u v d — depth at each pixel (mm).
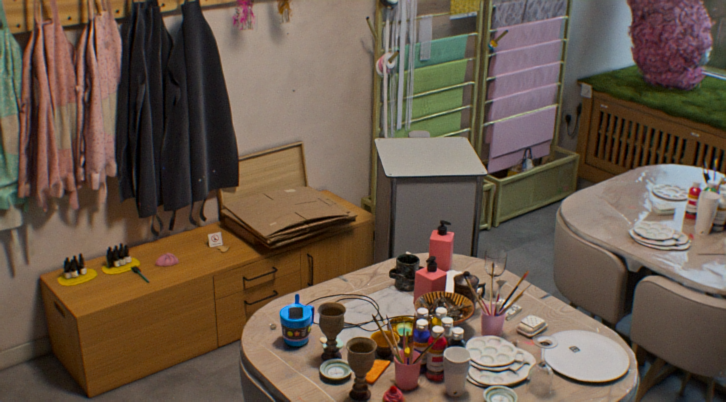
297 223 3963
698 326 3050
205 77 3803
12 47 3219
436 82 4692
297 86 4269
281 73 4180
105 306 3497
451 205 3676
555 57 5280
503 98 5081
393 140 3954
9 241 3590
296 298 2677
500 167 5320
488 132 5144
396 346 2474
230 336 3972
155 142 3759
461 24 4842
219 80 3829
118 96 3597
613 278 3357
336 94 4446
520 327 2737
